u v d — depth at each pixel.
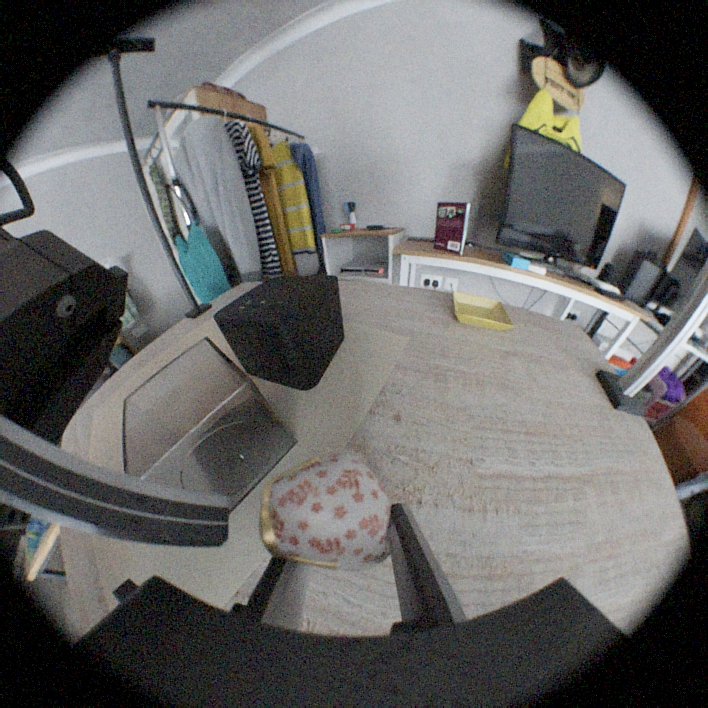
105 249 0.756
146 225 1.014
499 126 0.343
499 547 0.057
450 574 0.055
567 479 0.068
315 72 0.370
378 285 0.345
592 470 0.062
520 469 0.086
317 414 0.145
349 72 0.353
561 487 0.066
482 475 0.092
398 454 0.114
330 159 0.793
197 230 0.429
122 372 0.233
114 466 0.100
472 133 0.431
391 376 0.168
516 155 0.265
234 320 0.127
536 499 0.069
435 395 0.146
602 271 0.371
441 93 0.334
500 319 0.209
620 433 0.067
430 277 1.095
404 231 0.974
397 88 0.380
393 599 0.050
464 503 0.082
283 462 0.117
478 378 0.152
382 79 0.357
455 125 0.436
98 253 0.711
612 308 0.297
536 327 0.203
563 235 0.383
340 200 0.977
